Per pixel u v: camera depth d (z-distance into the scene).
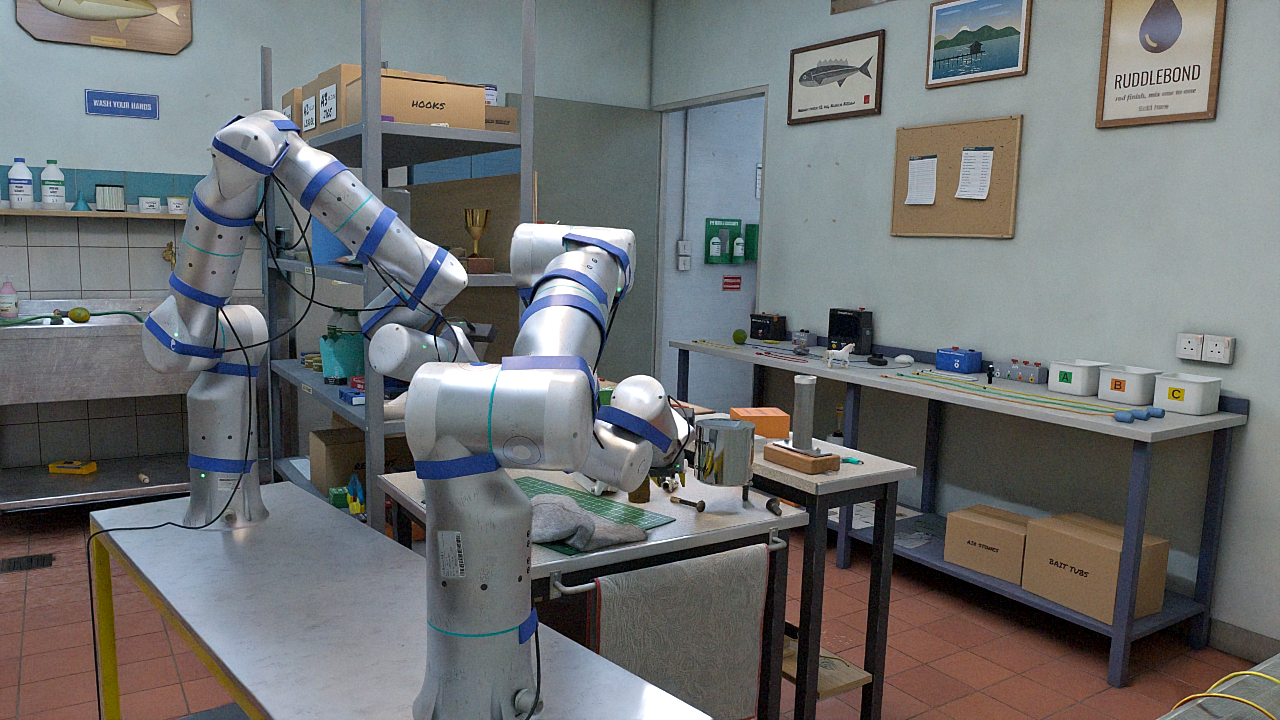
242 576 1.493
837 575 3.574
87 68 3.988
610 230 1.345
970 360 3.621
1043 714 2.531
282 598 1.409
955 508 3.844
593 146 5.310
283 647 1.243
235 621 1.320
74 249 4.052
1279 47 2.728
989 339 3.662
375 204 1.639
